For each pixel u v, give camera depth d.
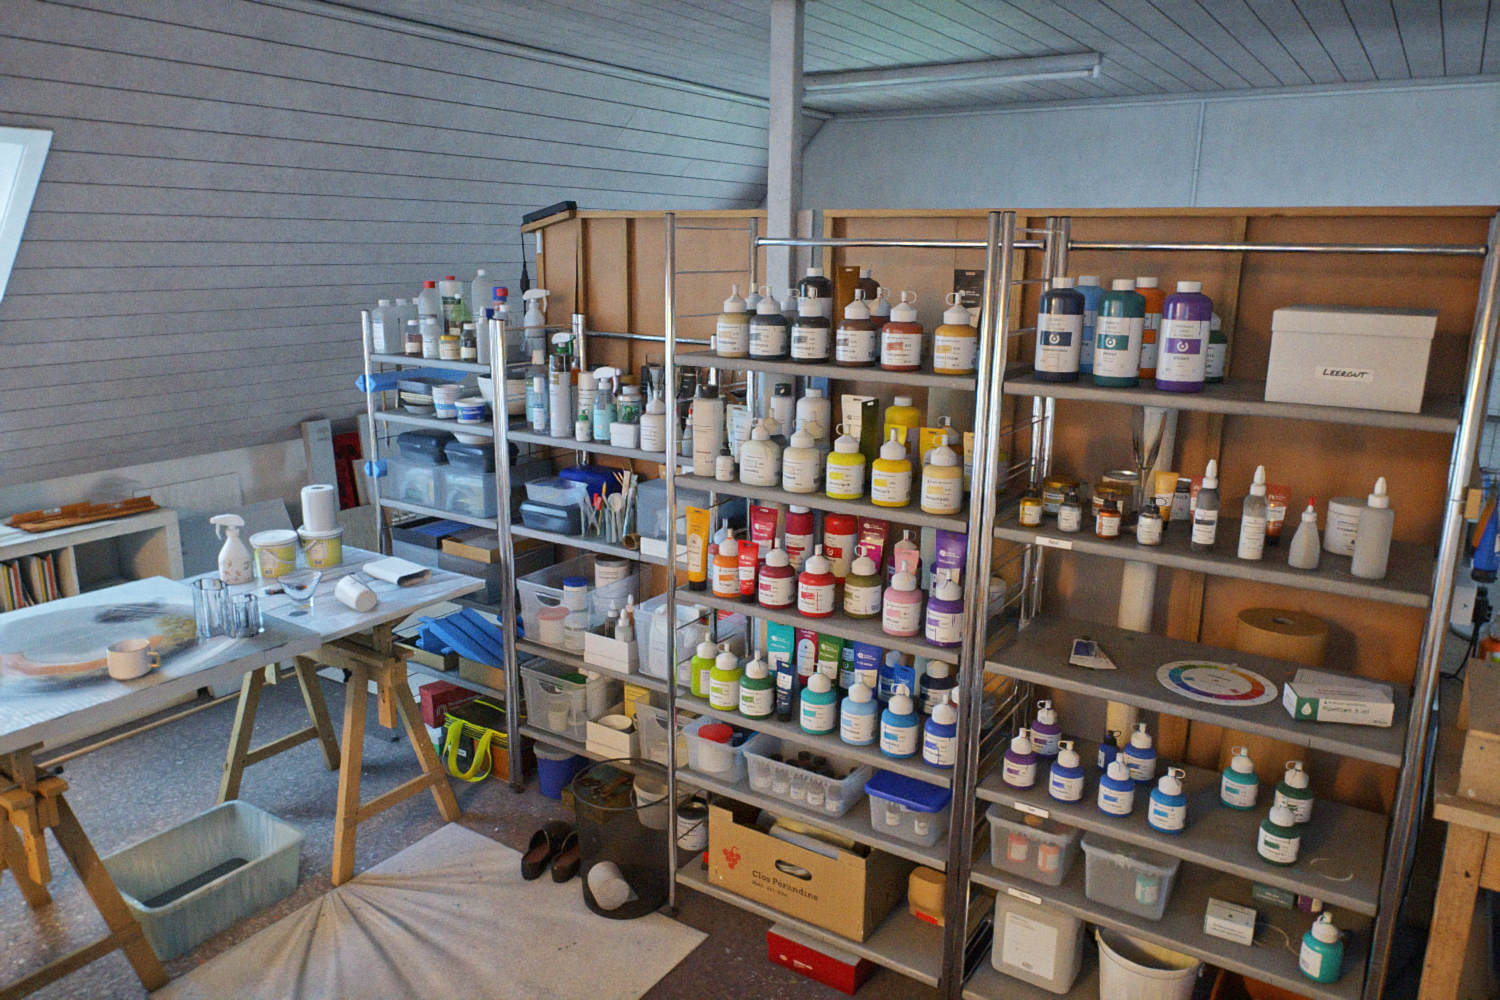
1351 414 1.831
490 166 4.238
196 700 4.299
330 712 4.206
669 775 2.865
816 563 2.535
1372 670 2.518
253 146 3.407
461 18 3.342
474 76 3.772
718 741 2.823
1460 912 1.927
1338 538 2.049
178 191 3.366
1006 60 3.950
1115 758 2.432
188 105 3.130
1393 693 2.156
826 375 2.378
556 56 3.915
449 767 3.752
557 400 3.195
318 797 3.566
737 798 2.754
